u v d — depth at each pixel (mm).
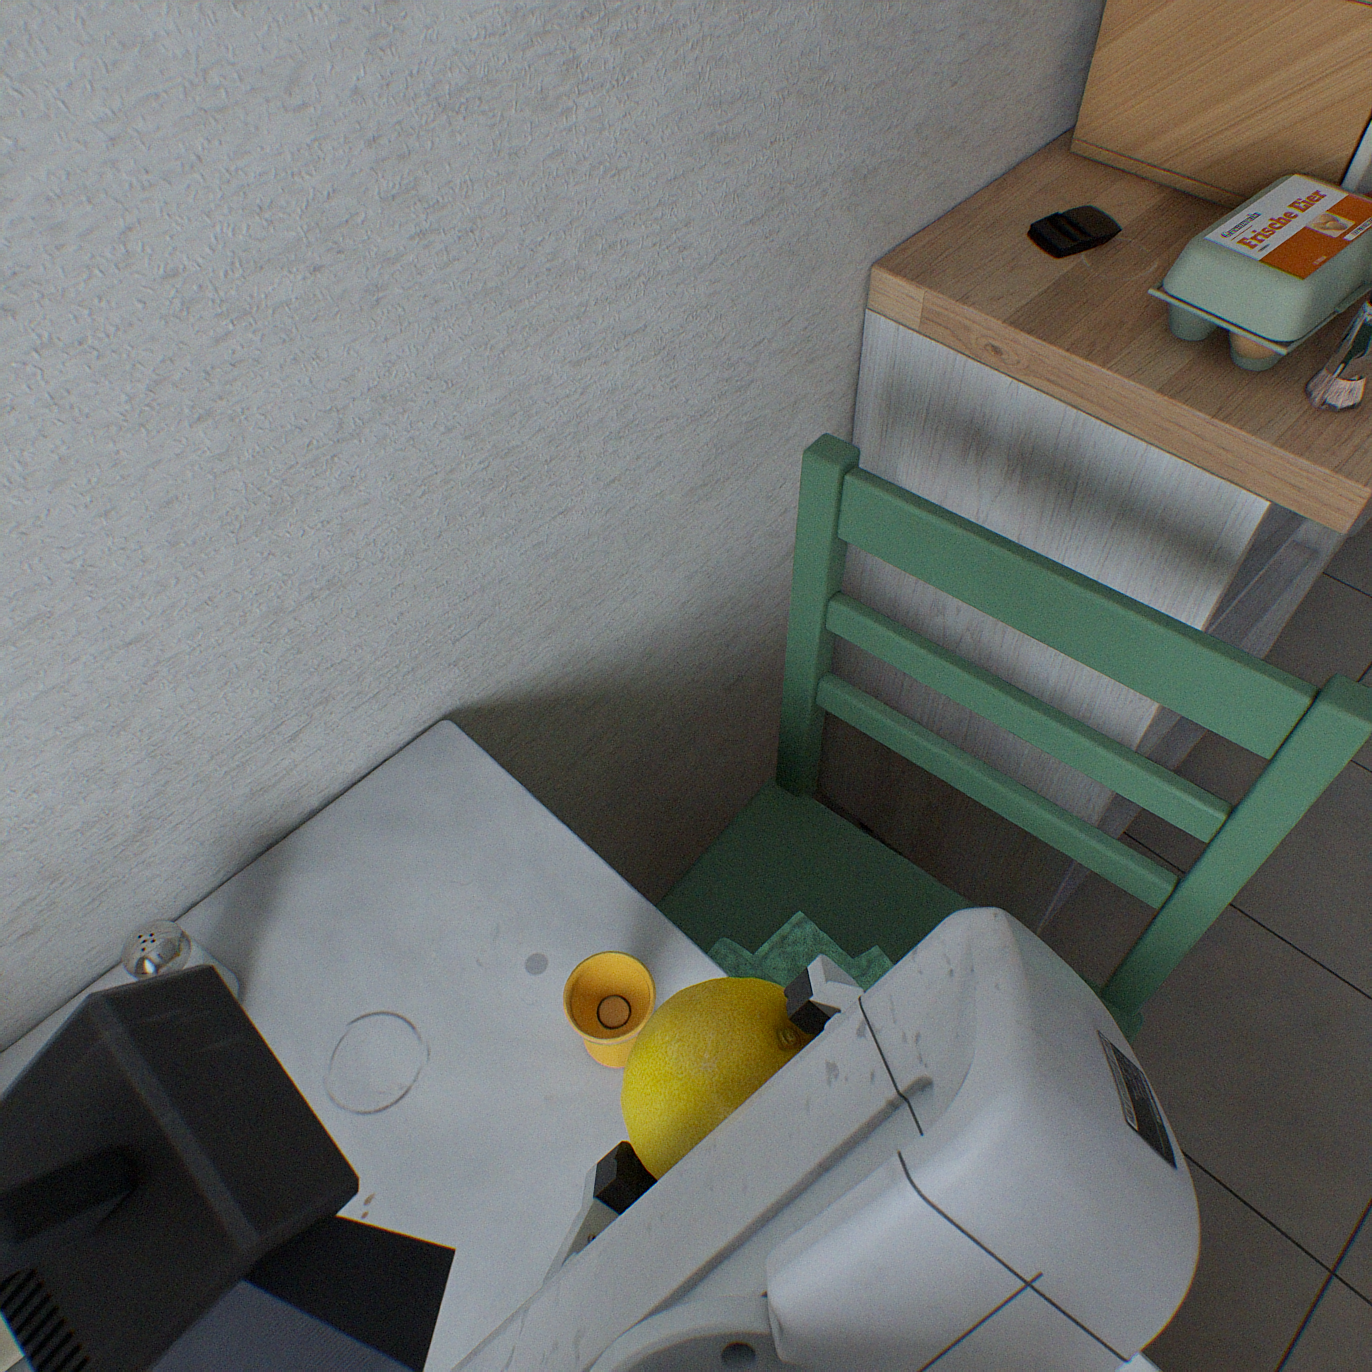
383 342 546
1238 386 720
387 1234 155
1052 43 855
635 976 578
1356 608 1715
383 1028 615
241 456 522
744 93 635
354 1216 555
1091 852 793
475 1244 544
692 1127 269
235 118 433
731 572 957
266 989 633
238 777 645
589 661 865
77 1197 126
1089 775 741
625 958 573
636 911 652
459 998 624
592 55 541
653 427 753
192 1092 138
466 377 600
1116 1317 170
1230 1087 1276
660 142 608
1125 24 826
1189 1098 1271
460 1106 586
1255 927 1397
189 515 519
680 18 569
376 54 460
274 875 680
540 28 511
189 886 667
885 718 863
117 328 445
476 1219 551
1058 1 827
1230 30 777
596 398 691
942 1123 171
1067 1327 171
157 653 551
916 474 941
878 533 728
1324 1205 1194
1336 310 705
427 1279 155
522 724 844
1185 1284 172
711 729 1118
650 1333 185
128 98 401
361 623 648
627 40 552
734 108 636
